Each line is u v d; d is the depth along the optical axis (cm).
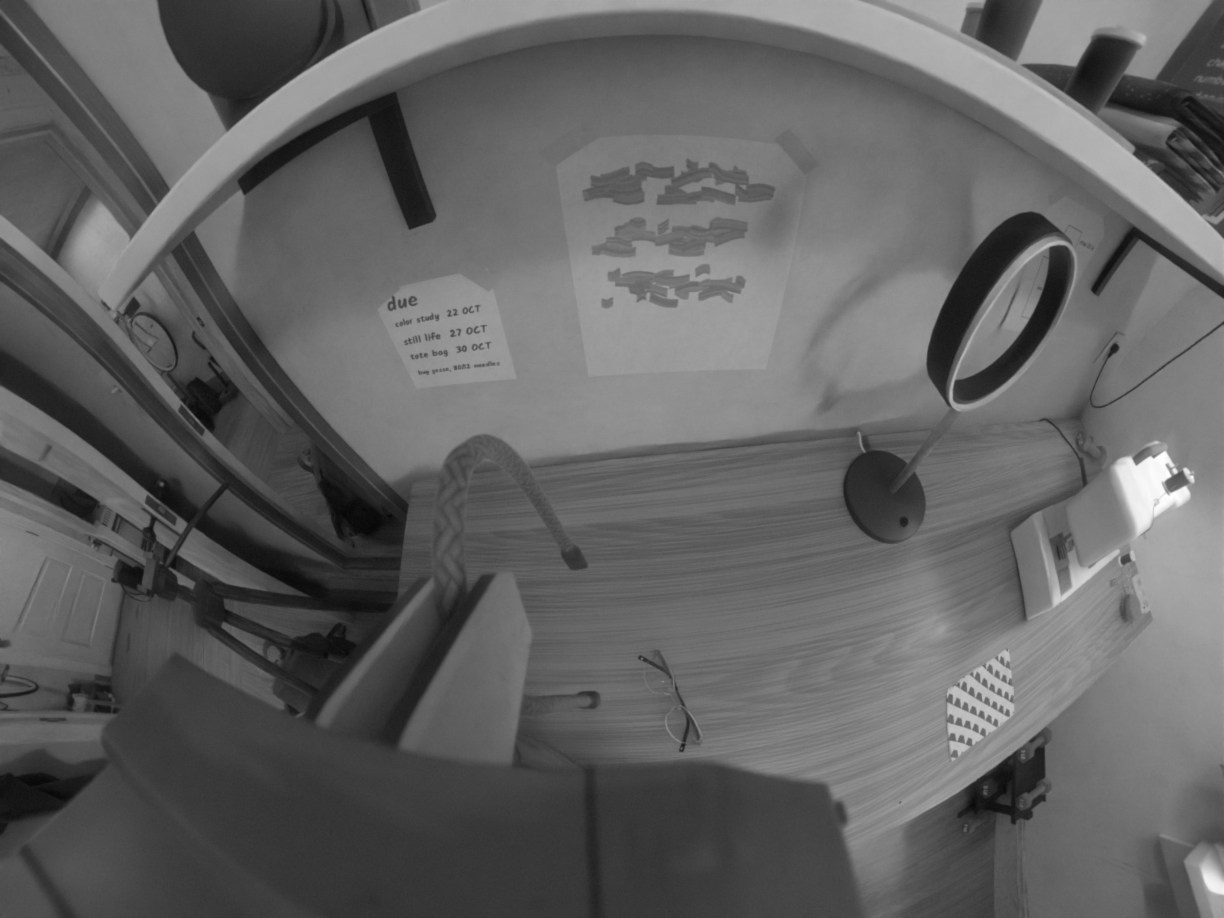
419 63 6.9
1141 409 28.8
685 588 50.3
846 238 31.4
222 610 36.3
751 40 13.1
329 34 5.1
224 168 5.8
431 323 39.0
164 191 11.3
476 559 54.7
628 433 59.0
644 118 22.6
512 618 8.7
